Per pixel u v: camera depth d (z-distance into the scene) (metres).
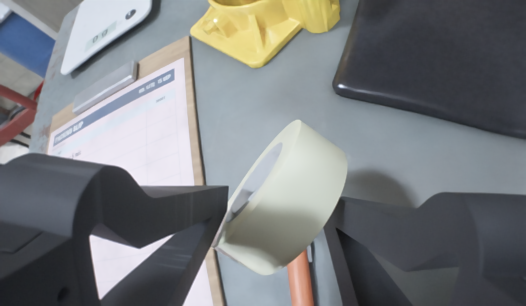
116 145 0.244
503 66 0.146
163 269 0.068
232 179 0.195
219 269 0.174
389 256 0.050
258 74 0.221
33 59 1.398
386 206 0.068
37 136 0.328
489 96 0.144
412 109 0.164
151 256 0.071
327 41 0.211
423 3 0.183
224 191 0.100
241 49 0.229
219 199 0.094
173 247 0.075
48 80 0.382
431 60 0.166
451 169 0.147
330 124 0.185
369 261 0.073
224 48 0.236
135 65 0.274
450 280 0.125
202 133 0.219
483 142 0.144
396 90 0.167
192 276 0.074
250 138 0.202
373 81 0.175
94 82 0.312
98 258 0.205
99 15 0.357
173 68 0.255
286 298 0.153
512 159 0.134
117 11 0.335
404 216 0.051
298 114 0.196
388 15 0.190
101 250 0.207
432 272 0.131
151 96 0.251
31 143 0.328
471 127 0.150
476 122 0.144
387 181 0.159
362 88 0.176
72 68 0.325
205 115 0.224
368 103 0.181
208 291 0.166
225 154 0.204
